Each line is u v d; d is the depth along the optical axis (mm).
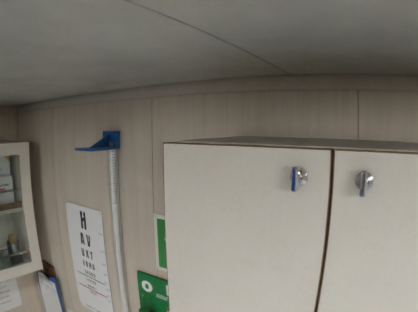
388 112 628
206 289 526
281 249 450
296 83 731
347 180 395
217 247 507
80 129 1169
